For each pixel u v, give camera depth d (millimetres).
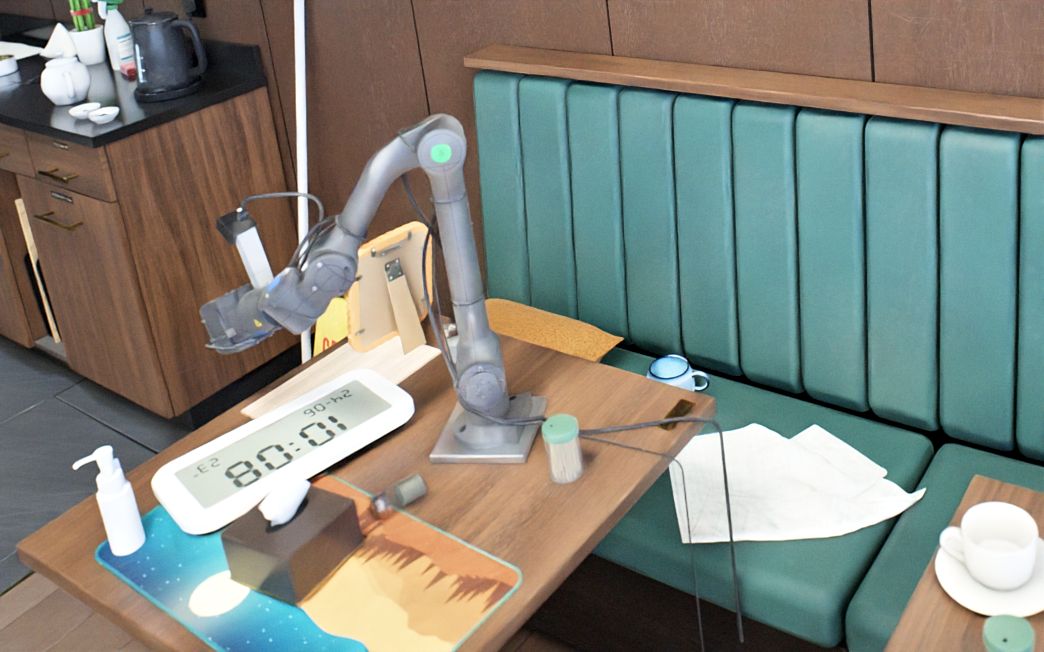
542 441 1507
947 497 1707
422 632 1175
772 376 2023
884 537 1670
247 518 1279
